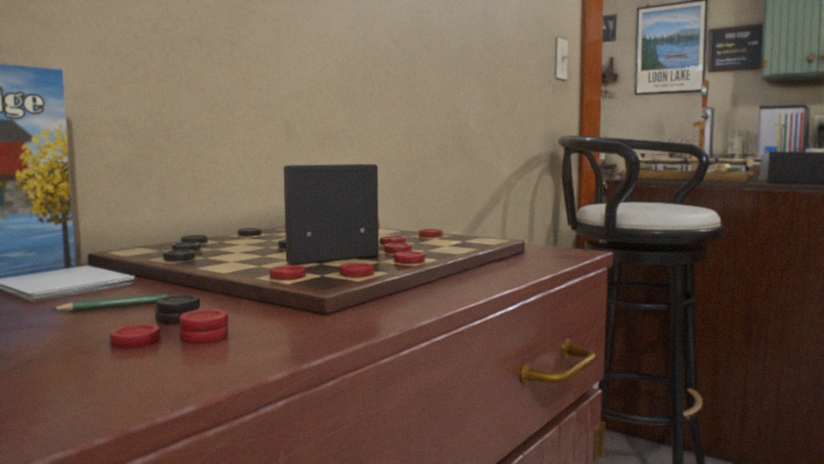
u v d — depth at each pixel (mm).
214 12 862
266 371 360
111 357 383
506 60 1524
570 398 697
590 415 752
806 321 1685
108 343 412
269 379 349
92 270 633
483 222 1489
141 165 793
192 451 306
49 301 530
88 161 738
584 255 762
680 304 1506
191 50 838
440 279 622
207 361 377
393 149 1199
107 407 307
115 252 697
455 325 500
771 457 1771
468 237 813
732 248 1786
